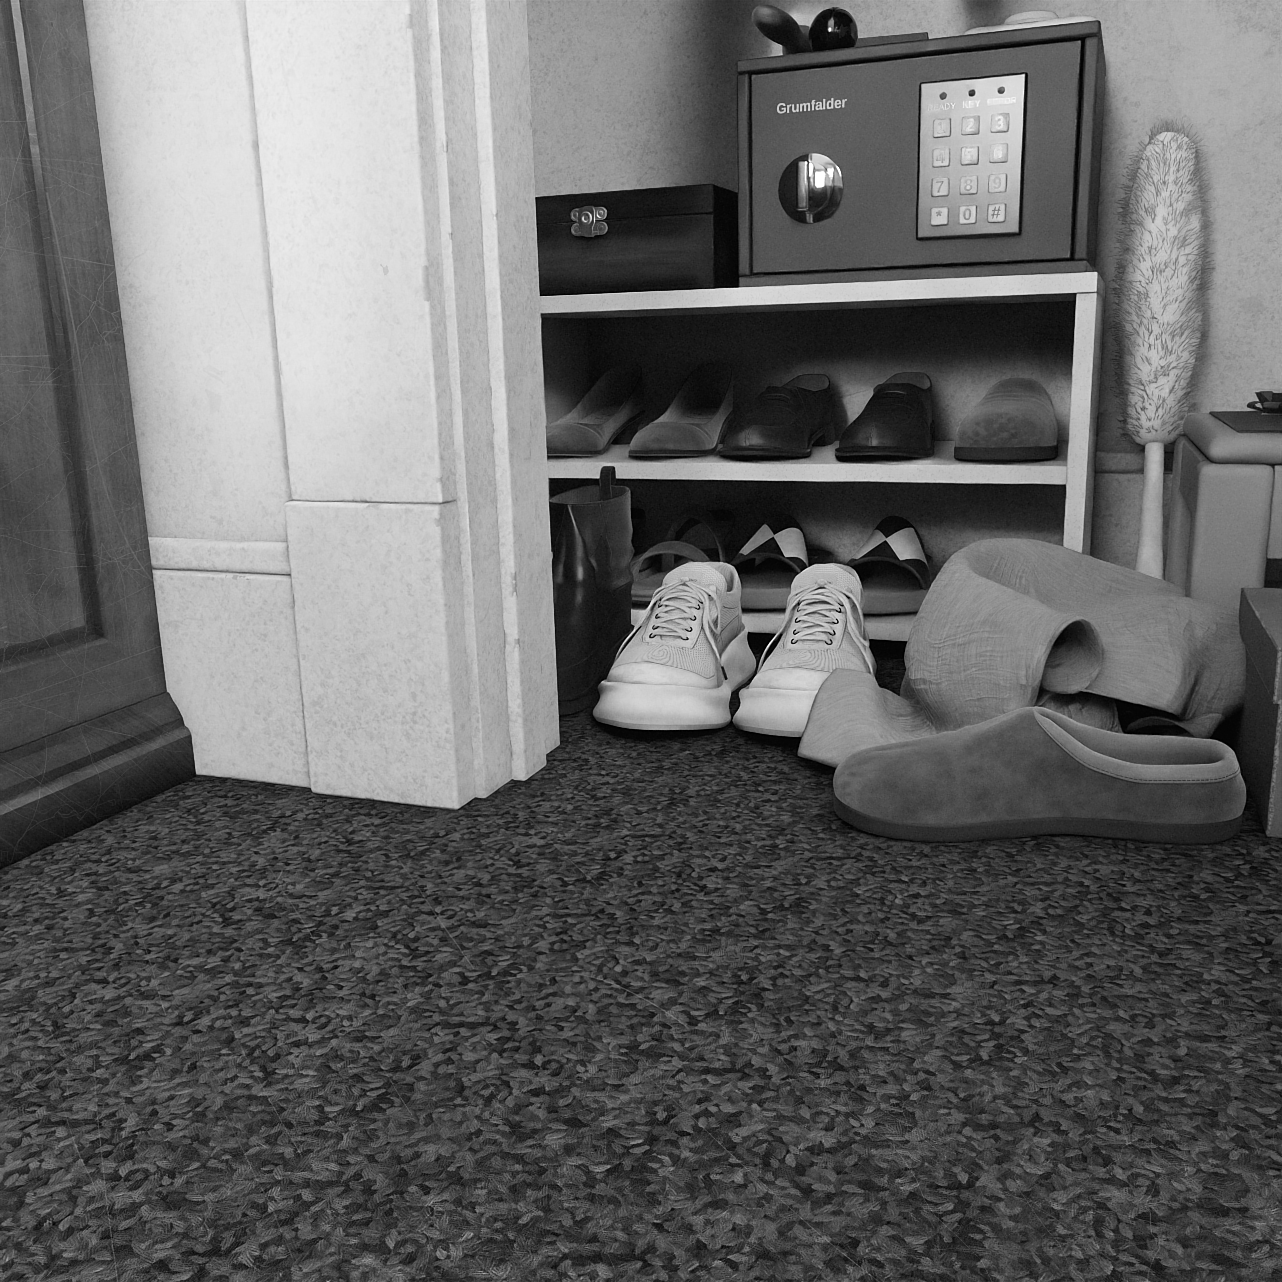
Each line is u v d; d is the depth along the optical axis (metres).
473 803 0.828
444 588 0.781
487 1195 0.444
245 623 0.852
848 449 1.141
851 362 1.391
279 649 0.846
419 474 0.771
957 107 1.064
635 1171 0.455
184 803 0.843
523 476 0.836
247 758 0.878
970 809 0.738
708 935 0.634
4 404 0.750
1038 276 1.032
